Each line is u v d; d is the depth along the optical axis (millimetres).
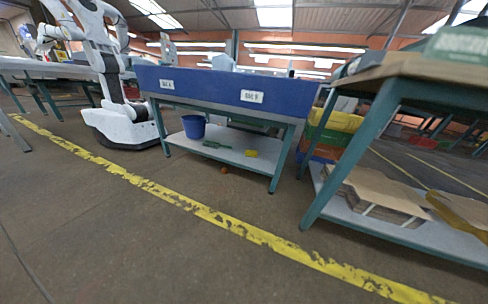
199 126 1083
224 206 757
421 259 594
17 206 558
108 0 6974
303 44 3199
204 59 1171
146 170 951
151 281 425
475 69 225
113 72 1036
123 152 1125
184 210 697
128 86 2700
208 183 916
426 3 4107
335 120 1047
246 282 460
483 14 2548
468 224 516
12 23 2793
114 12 955
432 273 538
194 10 6834
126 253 485
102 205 649
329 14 5587
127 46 1182
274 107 583
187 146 987
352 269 534
